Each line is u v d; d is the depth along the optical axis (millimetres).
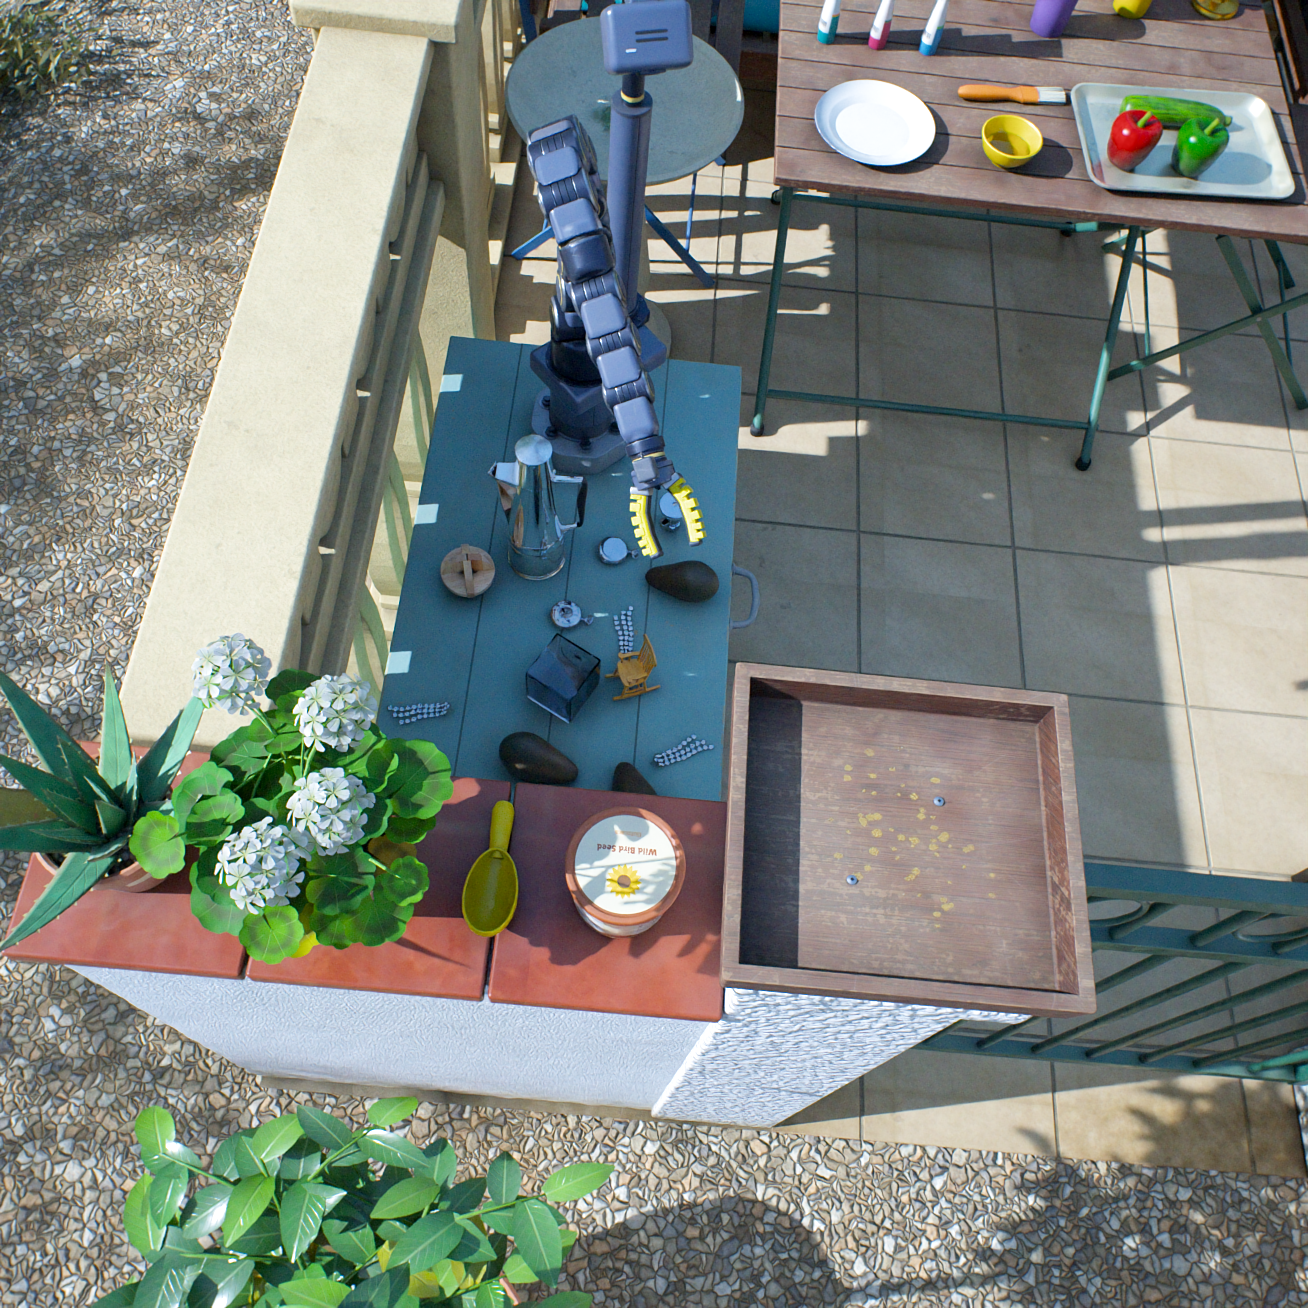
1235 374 2803
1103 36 2170
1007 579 2503
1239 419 2742
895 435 2653
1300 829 2296
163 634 1251
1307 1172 2018
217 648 881
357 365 1443
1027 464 2642
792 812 947
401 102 1631
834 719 986
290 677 1011
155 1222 1055
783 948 898
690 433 1958
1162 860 2248
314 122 1603
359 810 941
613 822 1088
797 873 925
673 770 1692
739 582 2455
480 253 2221
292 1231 1014
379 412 1724
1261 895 1131
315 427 1381
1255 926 2202
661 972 1120
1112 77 2120
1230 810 2303
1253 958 1309
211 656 882
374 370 1689
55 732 1038
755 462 2593
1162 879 1131
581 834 1080
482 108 2588
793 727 980
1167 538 2579
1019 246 2940
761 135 3054
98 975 1249
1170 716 2386
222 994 1283
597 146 2152
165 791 1055
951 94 2070
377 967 1104
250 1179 1033
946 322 2813
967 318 2823
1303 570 2566
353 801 855
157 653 1241
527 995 1102
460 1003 1232
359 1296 906
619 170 1556
